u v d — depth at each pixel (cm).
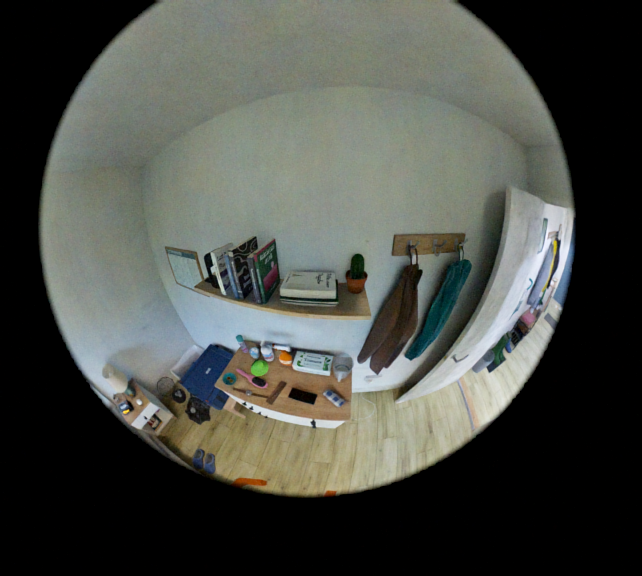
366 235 57.6
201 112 49.4
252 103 53.3
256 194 62.6
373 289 62.0
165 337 86.8
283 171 58.3
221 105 49.5
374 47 20.8
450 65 14.0
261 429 47.0
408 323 47.9
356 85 43.3
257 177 60.8
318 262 64.0
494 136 28.6
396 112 43.6
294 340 79.6
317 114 50.4
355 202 55.7
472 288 50.0
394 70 29.0
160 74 15.3
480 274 47.3
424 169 46.8
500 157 30.3
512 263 24.0
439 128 40.2
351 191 55.1
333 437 40.2
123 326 43.4
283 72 36.0
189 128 59.9
